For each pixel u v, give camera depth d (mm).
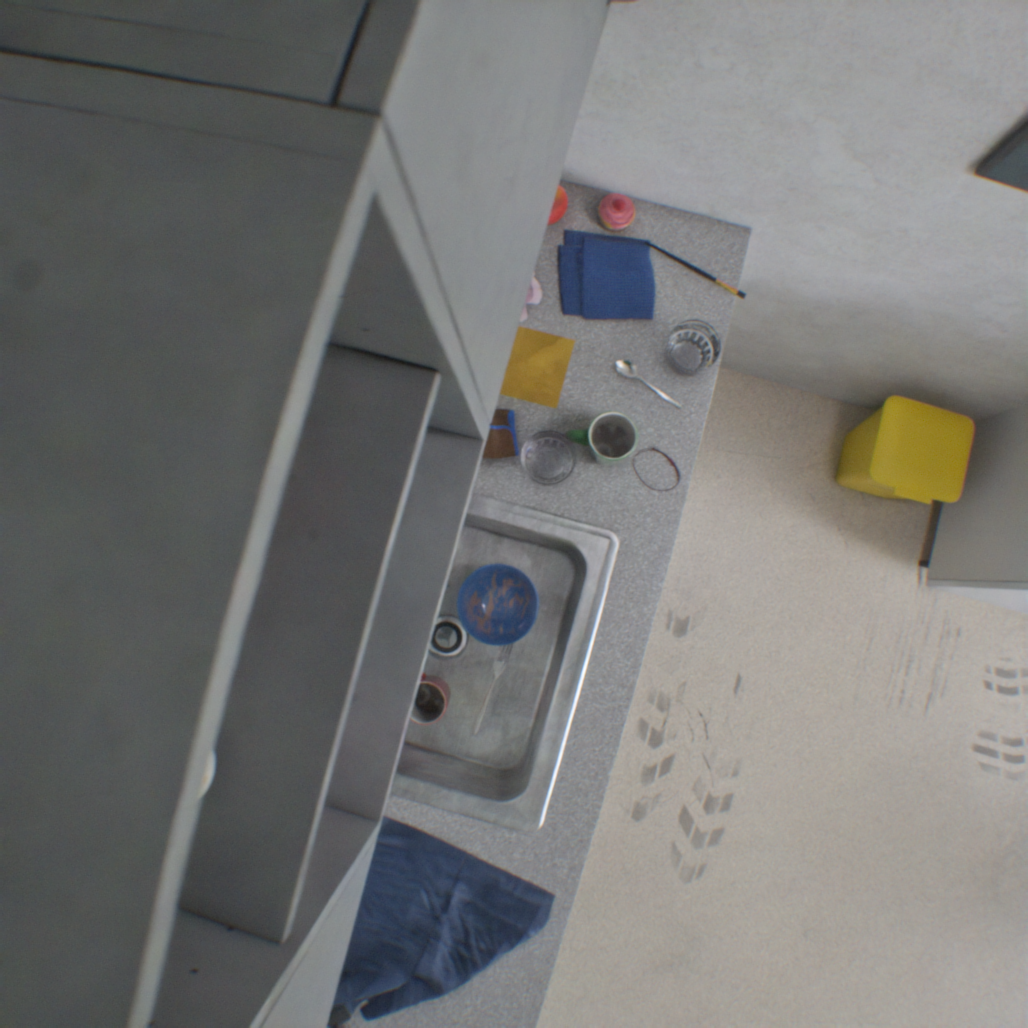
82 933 246
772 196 1301
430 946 1353
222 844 544
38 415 258
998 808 2218
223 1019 434
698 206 1413
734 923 2225
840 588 2280
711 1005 2209
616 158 1325
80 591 254
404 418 559
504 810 1377
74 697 251
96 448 257
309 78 263
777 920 2221
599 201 1446
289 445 266
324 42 264
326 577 554
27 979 245
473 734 1558
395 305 424
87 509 255
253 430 255
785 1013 2200
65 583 254
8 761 251
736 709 2267
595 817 1373
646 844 2250
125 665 252
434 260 402
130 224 262
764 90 1029
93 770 250
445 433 862
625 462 1413
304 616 552
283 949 532
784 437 2314
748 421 2321
